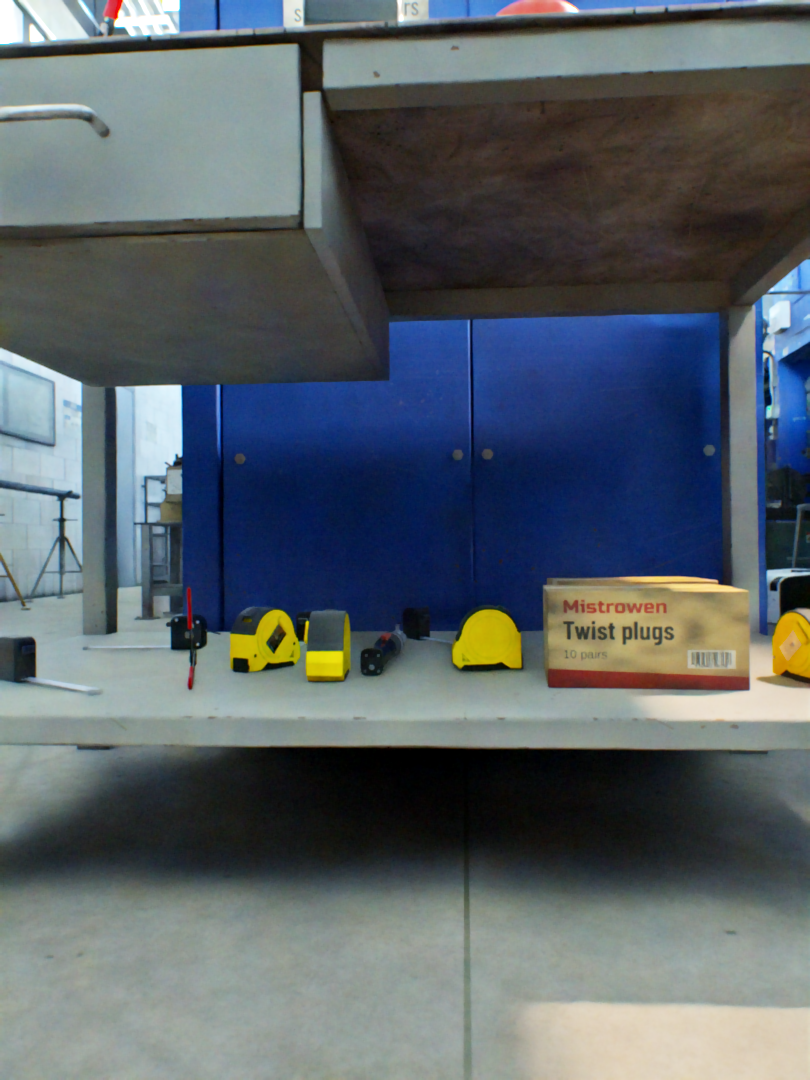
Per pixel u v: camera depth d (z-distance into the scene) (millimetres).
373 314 1185
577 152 979
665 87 757
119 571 8065
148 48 768
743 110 888
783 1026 617
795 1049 589
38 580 6038
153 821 1100
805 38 724
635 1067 570
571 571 1573
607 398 1572
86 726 764
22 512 6303
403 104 781
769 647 1223
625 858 953
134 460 8430
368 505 1602
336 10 773
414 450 1596
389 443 1600
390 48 749
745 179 1056
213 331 1105
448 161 998
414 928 783
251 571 1616
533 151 975
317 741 749
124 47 766
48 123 767
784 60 725
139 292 935
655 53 733
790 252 1189
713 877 896
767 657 1114
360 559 1601
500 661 1022
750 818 1088
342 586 1603
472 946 746
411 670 1028
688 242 1273
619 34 735
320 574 1607
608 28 736
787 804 1145
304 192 755
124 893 870
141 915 817
